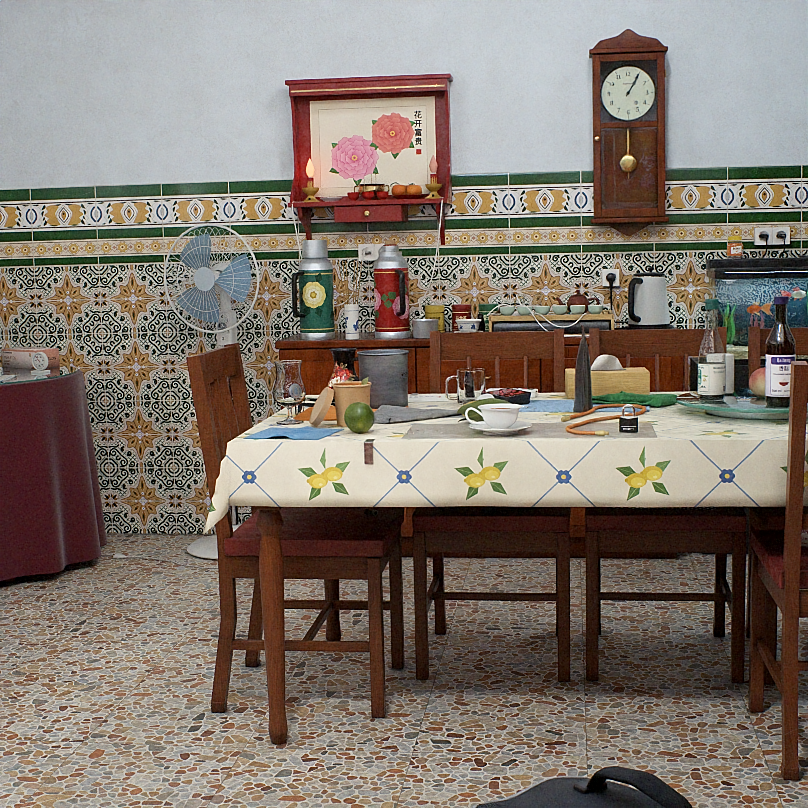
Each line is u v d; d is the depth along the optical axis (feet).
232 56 17.243
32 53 17.575
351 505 9.856
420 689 11.628
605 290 16.993
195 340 17.764
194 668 12.348
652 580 15.089
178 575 15.856
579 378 11.049
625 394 11.520
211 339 17.735
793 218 16.580
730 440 9.478
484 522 11.584
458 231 17.135
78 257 17.824
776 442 9.437
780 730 10.416
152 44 17.356
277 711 10.373
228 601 11.014
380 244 17.154
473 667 12.191
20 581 15.721
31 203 17.811
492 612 13.973
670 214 16.767
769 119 16.491
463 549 11.695
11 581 15.699
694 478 9.520
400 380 11.651
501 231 17.065
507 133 16.925
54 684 11.963
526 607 14.128
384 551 10.799
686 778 9.551
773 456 9.443
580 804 4.500
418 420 10.909
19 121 17.717
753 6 16.341
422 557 11.728
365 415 10.172
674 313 16.919
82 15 17.424
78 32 17.460
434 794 9.402
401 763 9.981
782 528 11.267
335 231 17.337
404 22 16.909
